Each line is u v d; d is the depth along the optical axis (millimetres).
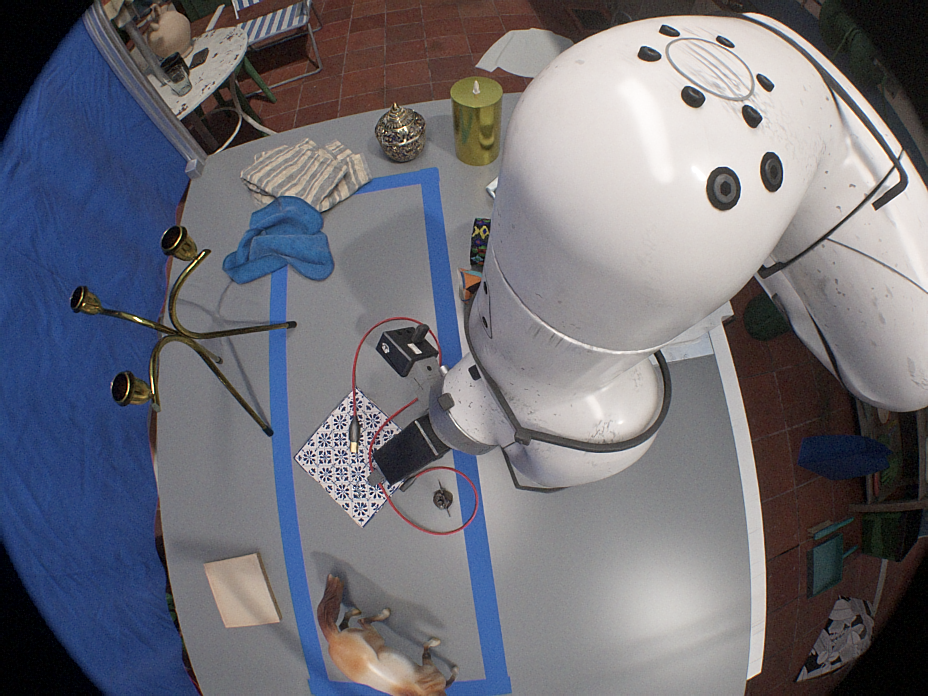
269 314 527
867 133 63
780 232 69
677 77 57
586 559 422
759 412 1246
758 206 61
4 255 211
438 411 304
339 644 301
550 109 69
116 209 426
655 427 156
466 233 551
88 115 331
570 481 190
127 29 623
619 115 60
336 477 452
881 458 858
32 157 231
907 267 63
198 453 471
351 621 406
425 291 527
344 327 517
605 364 120
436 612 409
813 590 1001
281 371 502
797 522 1107
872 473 997
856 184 71
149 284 506
